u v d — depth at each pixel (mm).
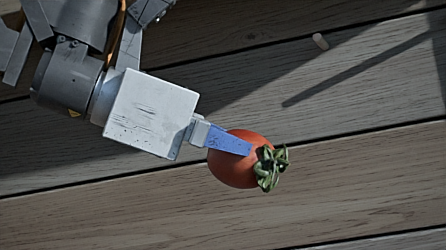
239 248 895
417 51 831
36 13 647
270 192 882
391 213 851
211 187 898
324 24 853
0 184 964
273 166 660
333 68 854
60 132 939
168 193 911
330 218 867
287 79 867
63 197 945
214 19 883
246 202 889
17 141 954
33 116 946
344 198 862
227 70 883
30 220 958
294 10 860
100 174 931
